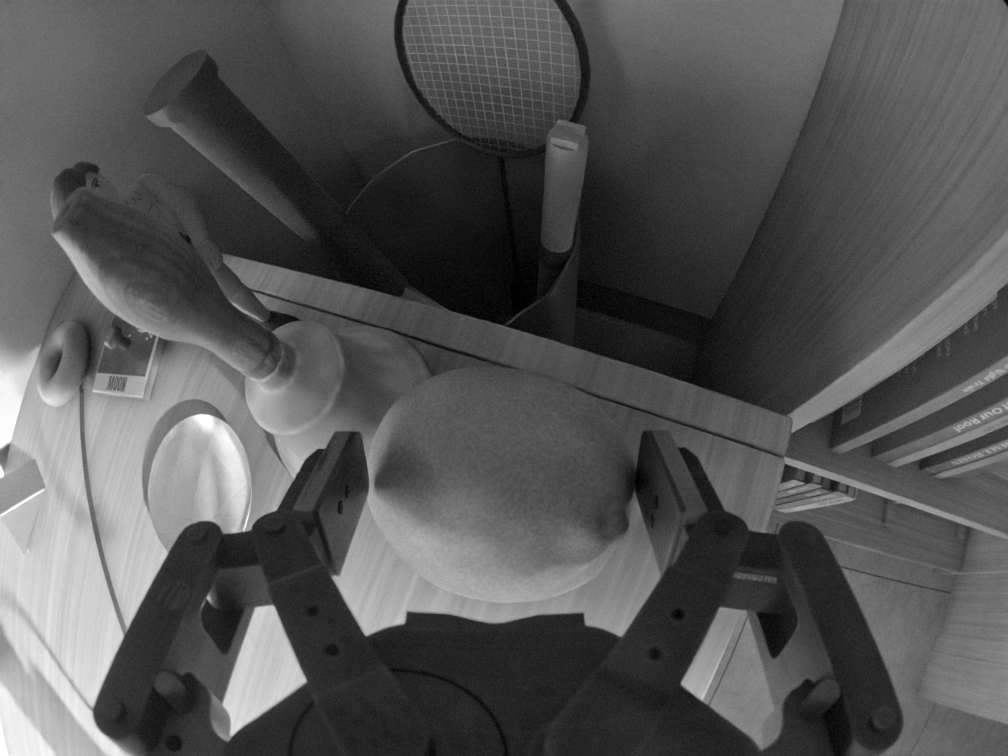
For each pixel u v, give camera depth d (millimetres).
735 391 419
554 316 473
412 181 535
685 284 667
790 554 81
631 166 488
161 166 371
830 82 239
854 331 182
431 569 129
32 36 150
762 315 384
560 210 356
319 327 169
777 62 277
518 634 73
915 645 540
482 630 74
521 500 113
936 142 104
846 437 295
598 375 202
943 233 105
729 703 606
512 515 112
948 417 208
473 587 124
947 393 172
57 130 234
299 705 58
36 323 285
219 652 78
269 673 183
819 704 51
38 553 229
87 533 225
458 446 122
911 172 129
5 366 257
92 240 72
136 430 238
